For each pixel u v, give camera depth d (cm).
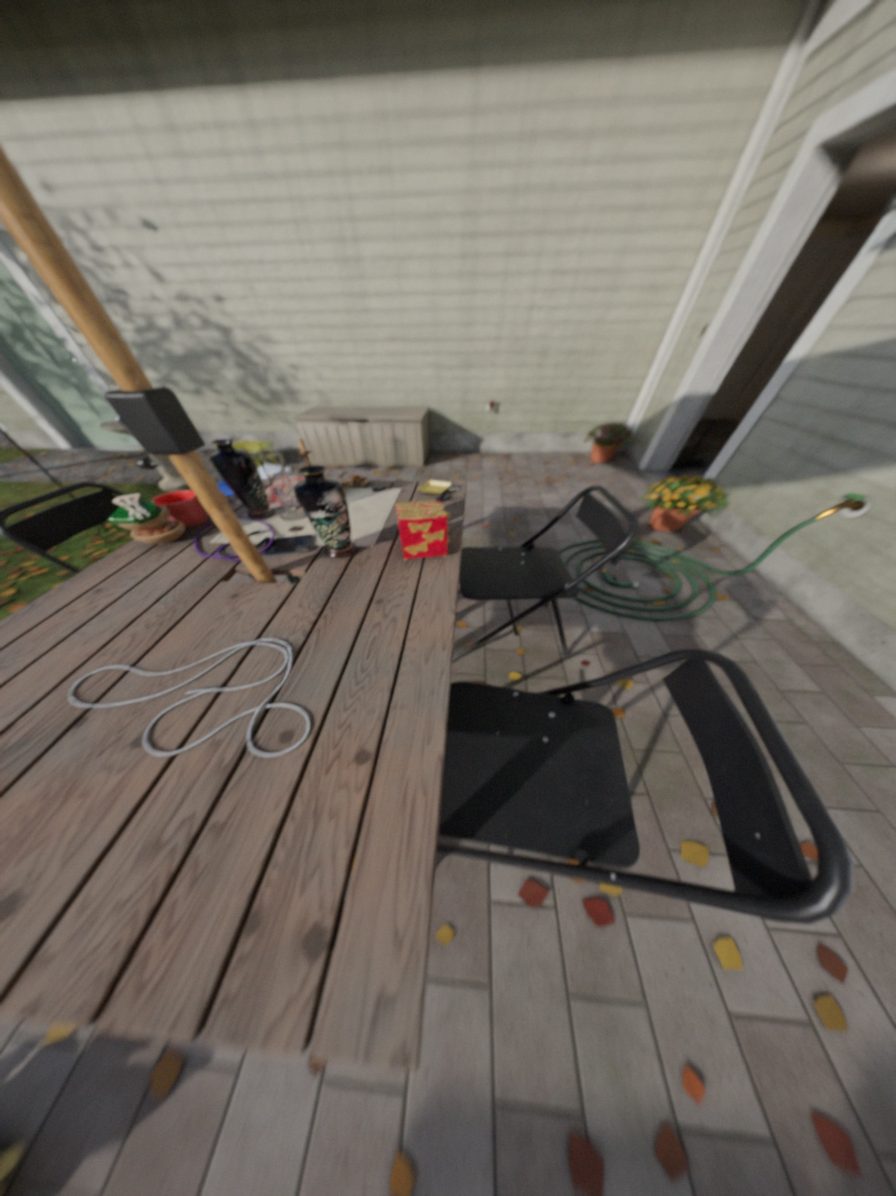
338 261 255.3
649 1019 66.2
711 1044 63.8
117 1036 65.4
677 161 208.3
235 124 208.9
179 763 43.7
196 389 337.2
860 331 143.0
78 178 230.9
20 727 48.0
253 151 216.7
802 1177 53.8
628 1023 65.9
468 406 332.2
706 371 246.9
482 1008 67.5
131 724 48.1
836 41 161.2
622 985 69.7
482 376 310.1
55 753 44.9
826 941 74.2
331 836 37.1
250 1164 55.2
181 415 49.0
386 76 191.9
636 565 191.3
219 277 267.2
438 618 64.8
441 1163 55.1
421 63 188.1
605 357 291.9
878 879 82.3
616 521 96.1
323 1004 28.0
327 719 48.3
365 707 49.8
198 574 77.7
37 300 286.9
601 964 72.0
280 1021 27.2
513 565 122.3
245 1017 27.4
